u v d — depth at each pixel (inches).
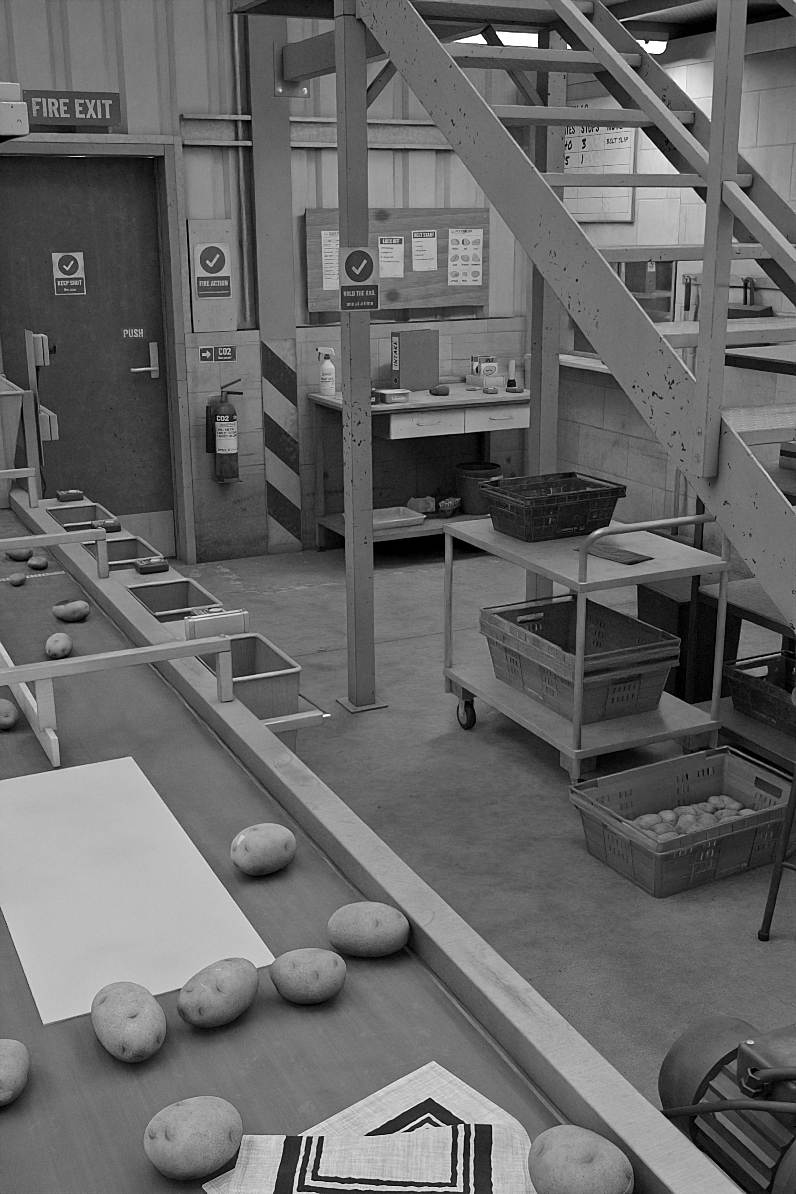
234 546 270.09
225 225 252.17
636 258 125.42
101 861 75.13
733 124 101.86
